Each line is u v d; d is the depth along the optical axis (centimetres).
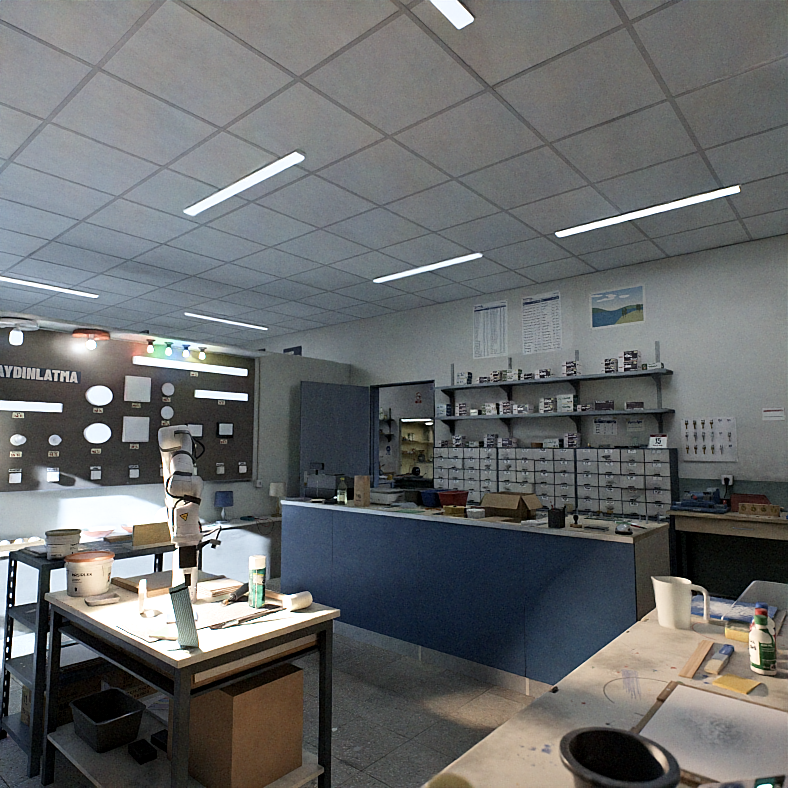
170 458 202.3
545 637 297.8
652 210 370.3
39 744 231.2
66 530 255.7
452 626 336.3
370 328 695.3
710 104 259.9
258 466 595.4
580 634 285.8
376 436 689.9
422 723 273.4
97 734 209.5
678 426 458.0
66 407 452.9
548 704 101.2
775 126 277.8
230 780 181.0
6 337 423.9
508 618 312.6
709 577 435.9
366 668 340.2
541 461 510.6
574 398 499.4
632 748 75.5
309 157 308.6
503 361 568.9
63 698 251.4
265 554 560.2
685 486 451.5
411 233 419.8
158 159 311.0
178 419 525.9
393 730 266.6
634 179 333.6
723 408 437.8
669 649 128.5
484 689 311.3
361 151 301.7
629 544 273.2
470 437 588.4
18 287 566.9
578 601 287.6
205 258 477.1
